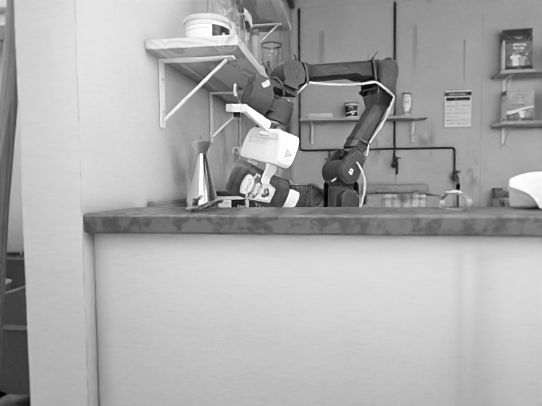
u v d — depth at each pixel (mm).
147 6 1032
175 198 1201
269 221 728
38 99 776
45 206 785
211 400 793
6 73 904
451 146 3506
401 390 743
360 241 739
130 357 811
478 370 723
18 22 773
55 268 790
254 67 1180
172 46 1003
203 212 780
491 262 710
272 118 998
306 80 1031
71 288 787
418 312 731
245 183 1010
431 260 724
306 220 719
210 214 745
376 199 3066
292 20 3630
